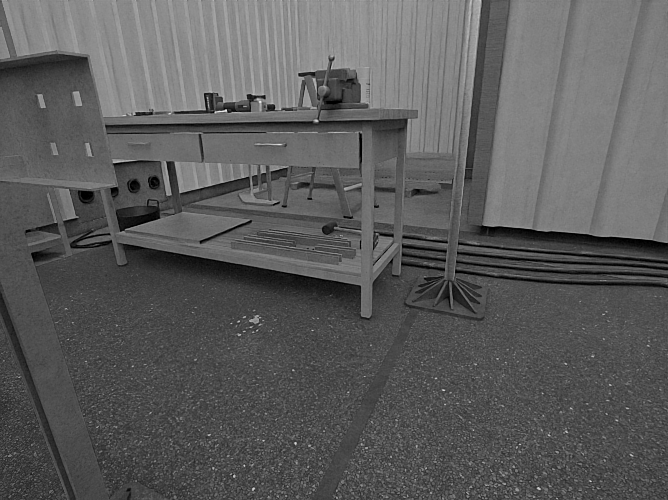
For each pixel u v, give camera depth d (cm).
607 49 207.9
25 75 31.1
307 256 170.7
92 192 300.7
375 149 151.0
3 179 34.1
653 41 196.8
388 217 325.4
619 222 231.1
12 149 35.5
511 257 223.4
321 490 88.0
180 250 200.2
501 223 260.9
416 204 370.9
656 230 224.0
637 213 225.7
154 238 209.3
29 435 105.6
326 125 141.9
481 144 247.4
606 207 229.0
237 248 187.9
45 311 52.5
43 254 252.1
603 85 213.5
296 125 147.3
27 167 35.3
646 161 216.1
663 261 213.6
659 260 214.3
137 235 215.5
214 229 216.5
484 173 252.3
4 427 108.6
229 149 163.2
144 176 343.6
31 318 50.9
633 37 201.7
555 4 211.3
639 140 214.4
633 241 251.8
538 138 235.3
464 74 145.4
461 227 291.7
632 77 204.9
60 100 30.2
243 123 157.6
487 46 228.7
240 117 152.0
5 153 36.2
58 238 240.6
